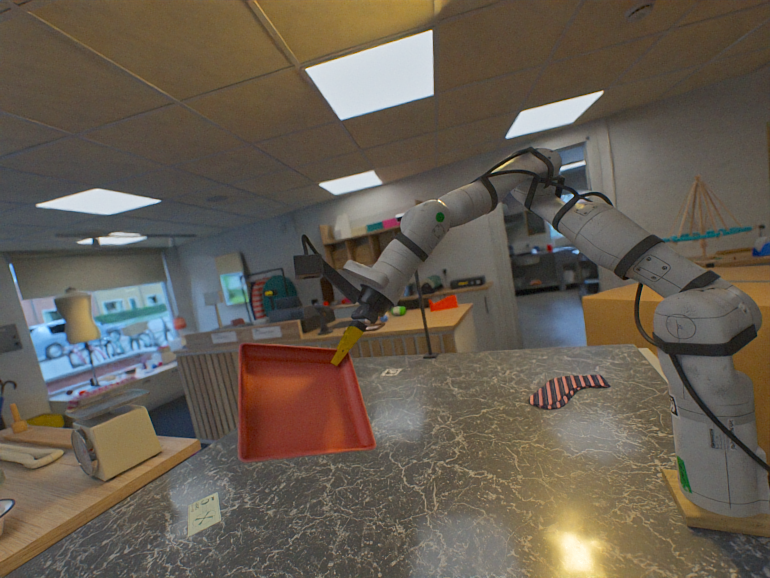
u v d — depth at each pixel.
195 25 1.169
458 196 0.630
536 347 3.930
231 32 1.231
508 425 0.859
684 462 0.516
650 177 2.979
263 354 0.512
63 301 3.887
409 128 2.455
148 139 1.897
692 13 1.668
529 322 5.129
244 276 4.701
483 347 3.409
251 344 0.499
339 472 0.794
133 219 3.495
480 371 1.263
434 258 3.892
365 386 1.334
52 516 0.817
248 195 3.411
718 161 2.784
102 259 4.647
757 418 1.241
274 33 1.267
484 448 0.781
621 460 0.659
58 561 0.674
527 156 0.700
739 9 1.711
